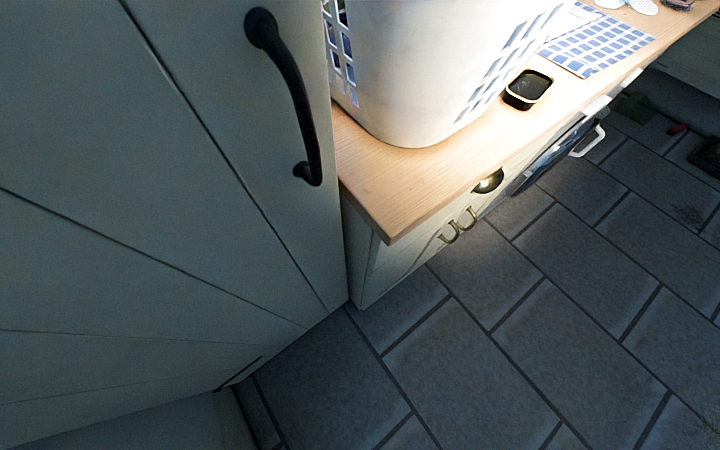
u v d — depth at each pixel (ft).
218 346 1.660
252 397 3.210
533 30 0.905
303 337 3.551
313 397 3.231
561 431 3.159
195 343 1.394
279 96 0.613
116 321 0.853
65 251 0.570
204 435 2.305
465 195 1.736
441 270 4.080
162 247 0.738
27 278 0.562
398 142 1.253
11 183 0.428
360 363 3.427
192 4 0.403
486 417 3.200
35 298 0.609
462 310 3.799
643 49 1.836
